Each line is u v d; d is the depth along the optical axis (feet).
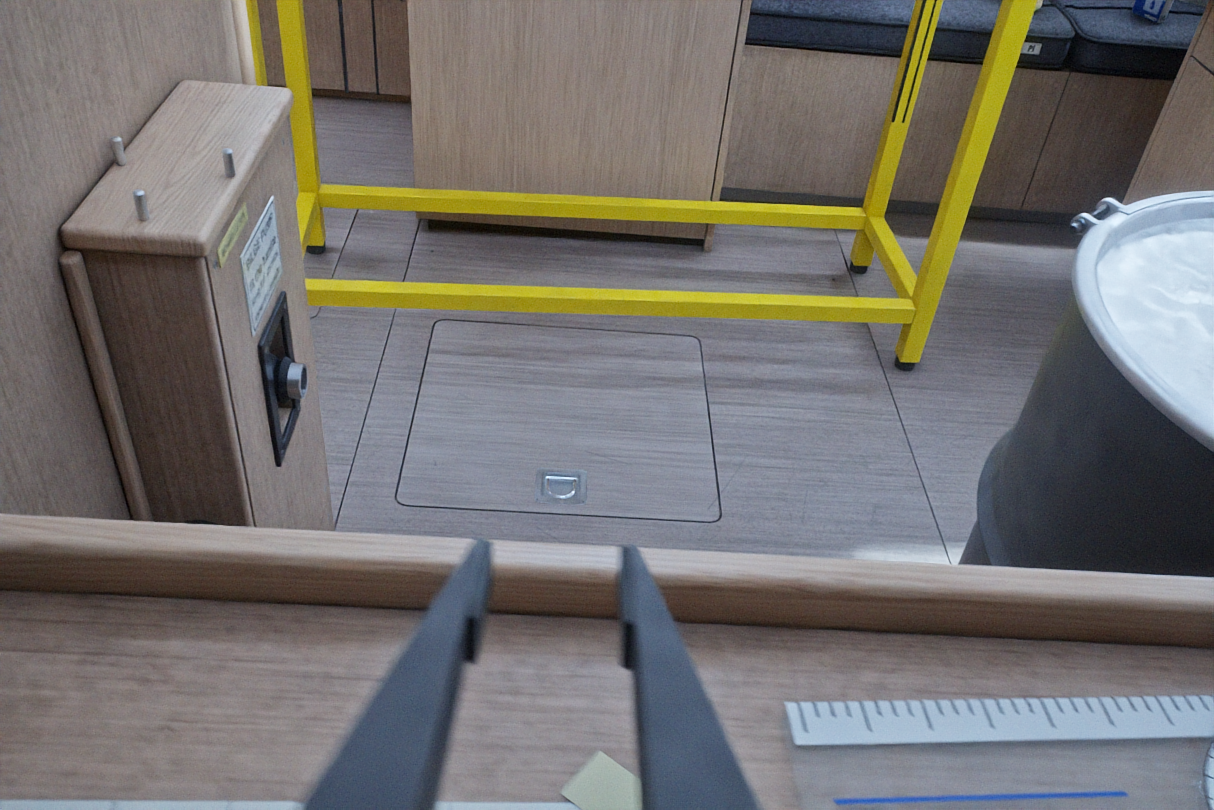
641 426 5.766
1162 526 2.259
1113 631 1.164
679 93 6.600
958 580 1.134
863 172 7.838
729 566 1.120
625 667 0.620
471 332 6.315
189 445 2.554
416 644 0.561
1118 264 2.722
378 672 1.055
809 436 5.828
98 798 0.926
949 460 5.774
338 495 5.145
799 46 7.194
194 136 2.538
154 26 2.615
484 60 6.454
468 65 6.472
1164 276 2.693
